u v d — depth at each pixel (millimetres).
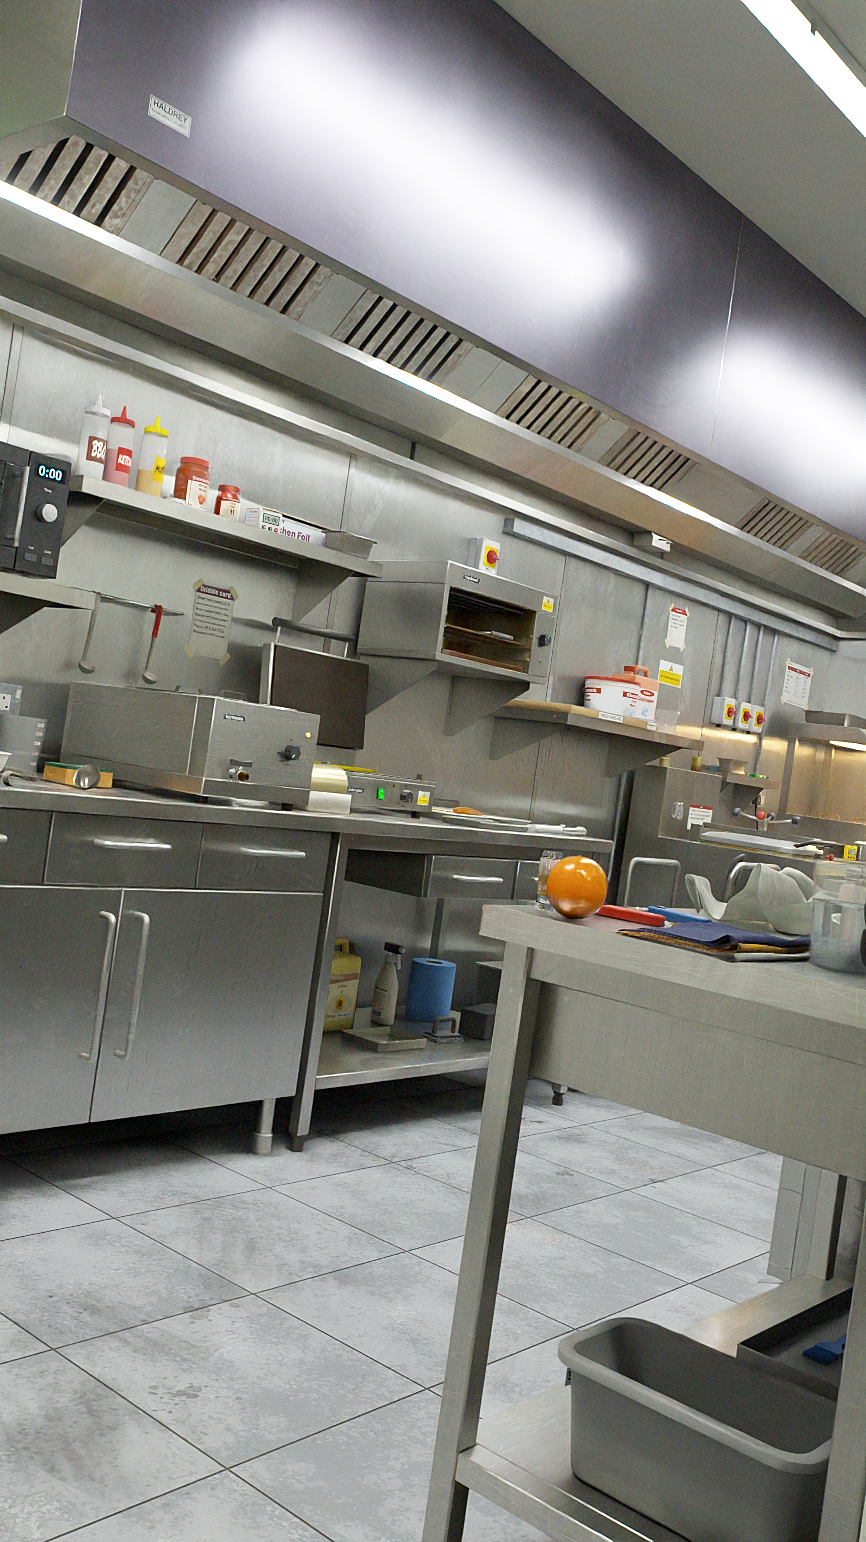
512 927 1719
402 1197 3329
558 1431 1825
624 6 2911
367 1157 3618
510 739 5063
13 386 3473
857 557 6612
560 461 4895
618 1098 1679
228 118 2455
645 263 3499
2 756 2866
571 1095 4672
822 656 7177
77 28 2209
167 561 3900
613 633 5666
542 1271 2962
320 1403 2224
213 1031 3307
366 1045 4024
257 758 3325
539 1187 3568
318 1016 3577
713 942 1563
